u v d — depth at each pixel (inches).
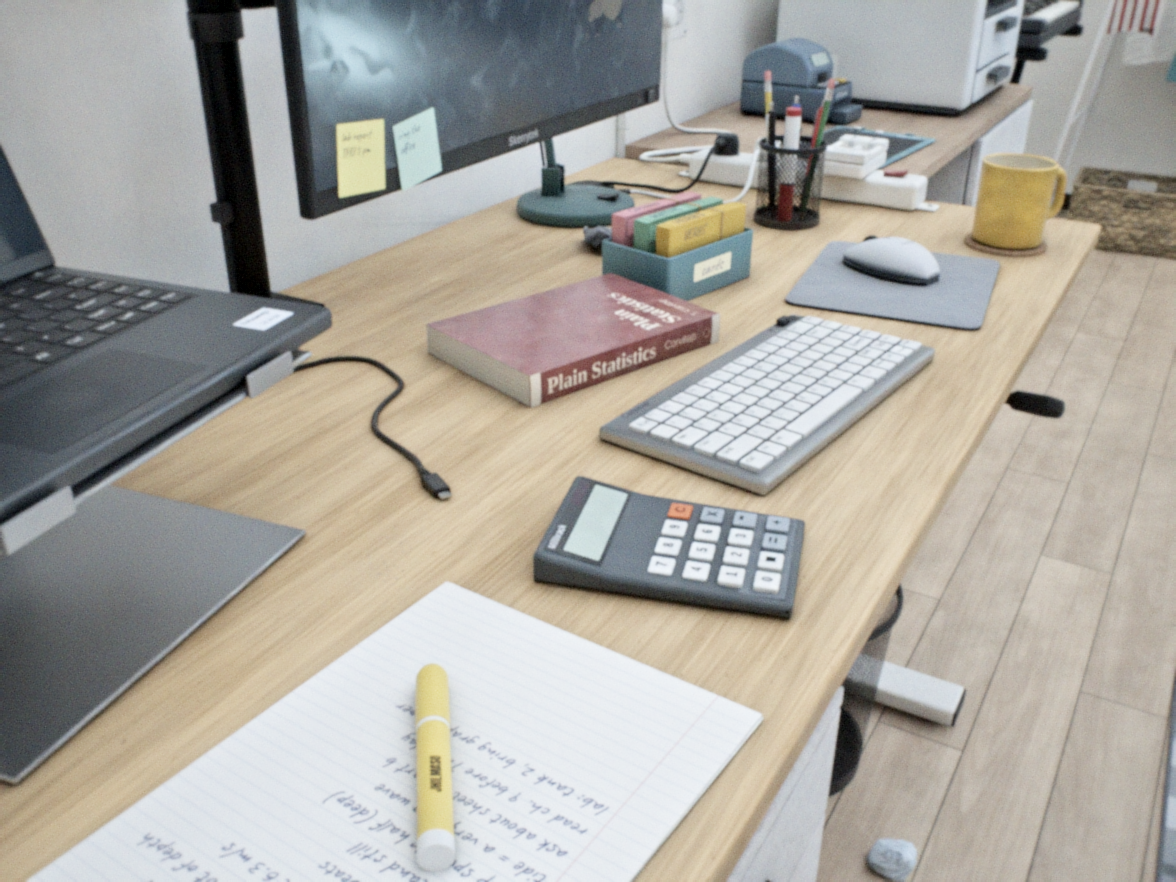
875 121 76.55
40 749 21.12
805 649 24.39
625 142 69.83
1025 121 89.36
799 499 30.23
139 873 18.66
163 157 40.70
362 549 27.83
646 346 37.81
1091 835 57.68
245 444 32.85
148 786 20.59
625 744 21.52
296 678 23.37
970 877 55.20
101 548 27.37
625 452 32.59
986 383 37.23
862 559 27.61
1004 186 48.66
